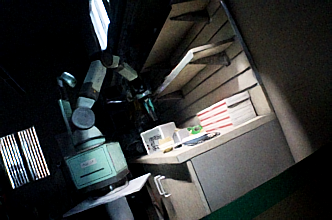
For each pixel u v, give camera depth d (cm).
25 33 598.3
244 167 94.7
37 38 644.5
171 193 126.5
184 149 97.2
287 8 80.8
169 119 228.1
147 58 162.0
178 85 163.7
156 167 138.1
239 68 113.5
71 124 120.3
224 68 124.3
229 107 108.7
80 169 112.5
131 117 364.6
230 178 92.3
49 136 646.8
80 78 700.1
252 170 95.3
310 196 73.9
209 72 138.7
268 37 93.5
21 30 578.8
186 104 182.2
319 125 84.4
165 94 178.6
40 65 677.8
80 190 112.4
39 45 682.9
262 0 89.6
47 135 645.9
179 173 101.6
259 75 105.4
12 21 531.0
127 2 227.5
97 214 476.2
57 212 612.3
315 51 76.6
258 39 98.8
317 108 83.1
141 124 289.3
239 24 106.0
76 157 113.4
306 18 75.4
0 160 601.0
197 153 91.0
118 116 395.8
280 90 97.1
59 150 646.3
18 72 657.9
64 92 136.8
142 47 232.8
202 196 88.3
